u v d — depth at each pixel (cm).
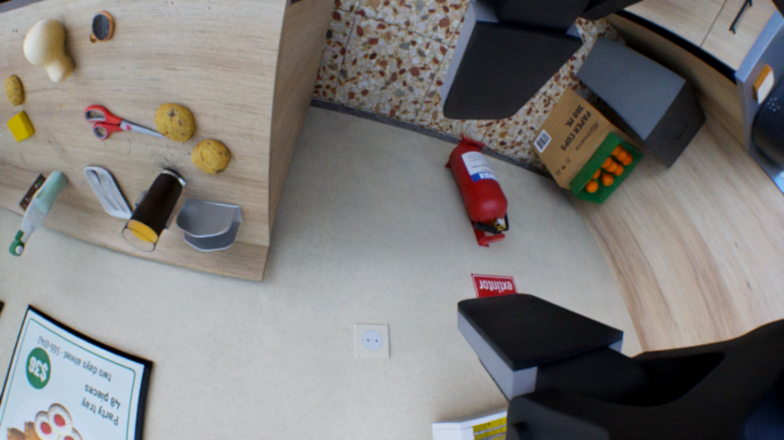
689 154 72.0
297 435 39.8
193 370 40.4
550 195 143.8
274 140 43.9
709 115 56.8
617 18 70.1
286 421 41.0
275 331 52.4
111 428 23.2
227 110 33.7
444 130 141.8
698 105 53.4
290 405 43.4
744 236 39.7
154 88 28.6
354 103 127.2
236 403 39.8
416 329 63.5
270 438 37.7
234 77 30.1
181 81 28.9
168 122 30.7
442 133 142.9
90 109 26.4
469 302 6.4
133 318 40.7
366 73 115.2
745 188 39.8
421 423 48.0
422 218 91.1
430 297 71.2
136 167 38.9
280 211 73.7
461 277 79.4
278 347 50.4
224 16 23.6
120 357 33.4
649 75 65.8
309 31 49.0
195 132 35.7
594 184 113.8
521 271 90.3
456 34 100.9
